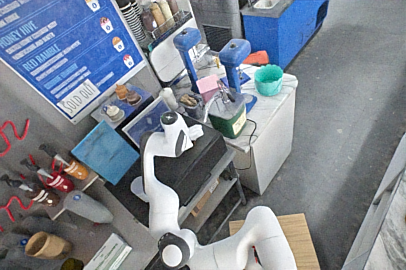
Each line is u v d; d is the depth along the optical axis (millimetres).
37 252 1084
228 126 1272
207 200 1537
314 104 2503
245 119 1354
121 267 1117
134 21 1456
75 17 1087
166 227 819
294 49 2783
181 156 1200
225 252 760
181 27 1589
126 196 1139
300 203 1913
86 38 1157
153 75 1563
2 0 895
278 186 2055
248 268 983
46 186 1266
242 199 1910
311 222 1802
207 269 759
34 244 1159
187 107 1442
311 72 2814
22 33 971
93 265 1094
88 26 1143
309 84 2703
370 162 1961
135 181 1047
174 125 860
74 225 1311
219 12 2626
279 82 1436
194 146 1217
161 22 1481
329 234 1719
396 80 2403
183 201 1202
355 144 2096
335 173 1985
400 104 2221
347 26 3166
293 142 2287
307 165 2100
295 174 2079
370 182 1864
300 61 2992
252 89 1598
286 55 2675
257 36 2518
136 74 1462
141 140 885
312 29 2968
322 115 2388
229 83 1327
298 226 1086
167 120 863
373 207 1630
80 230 1308
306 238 1046
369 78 2515
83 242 1256
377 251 869
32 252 1133
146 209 1064
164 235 789
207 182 1277
